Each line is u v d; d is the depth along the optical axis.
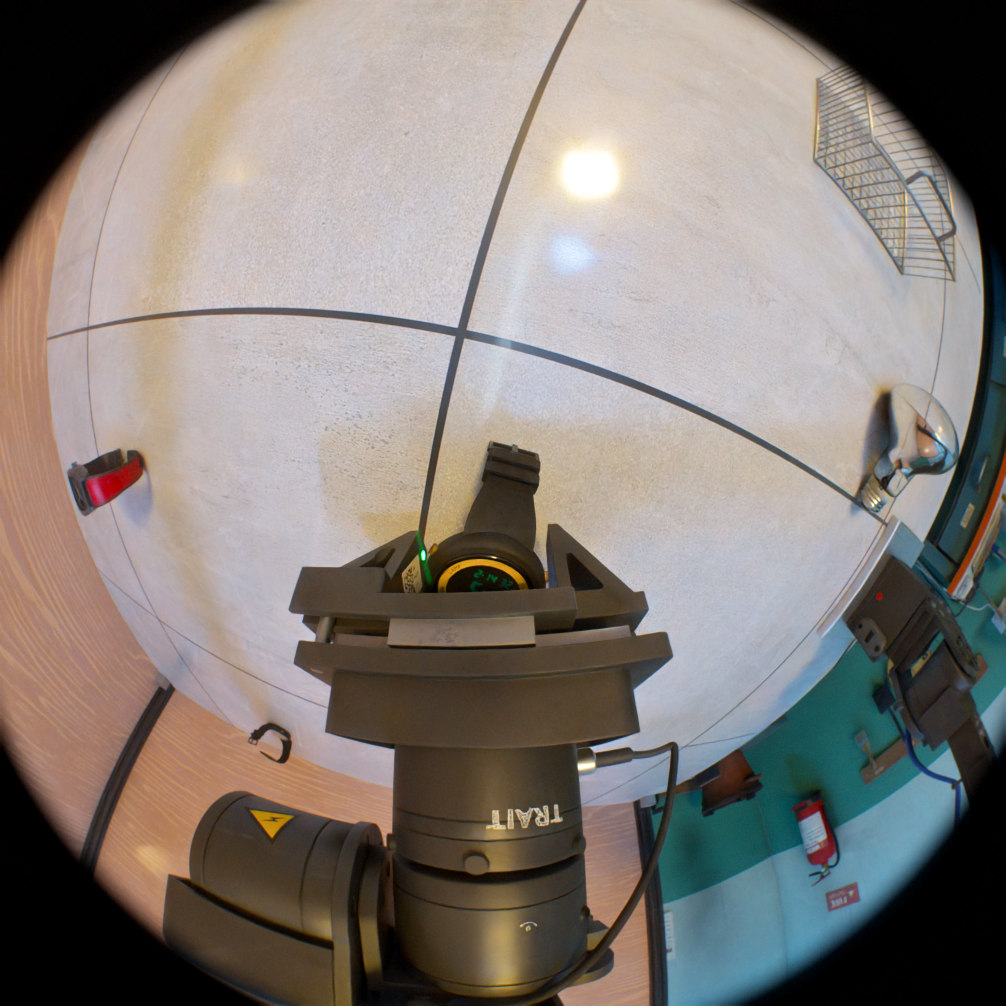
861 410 0.135
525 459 0.145
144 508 0.195
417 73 0.062
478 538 0.122
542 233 0.116
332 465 0.172
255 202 0.096
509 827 0.052
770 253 0.104
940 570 0.322
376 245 0.118
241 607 0.240
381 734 0.066
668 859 0.727
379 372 0.148
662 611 0.216
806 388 0.136
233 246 0.107
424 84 0.068
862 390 0.129
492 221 0.114
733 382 0.141
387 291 0.130
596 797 0.496
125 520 0.205
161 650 0.347
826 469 0.159
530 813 0.056
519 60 0.059
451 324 0.138
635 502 0.176
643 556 0.193
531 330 0.138
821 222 0.082
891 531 0.169
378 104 0.073
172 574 0.233
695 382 0.144
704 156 0.082
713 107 0.060
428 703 0.072
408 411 0.157
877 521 0.176
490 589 0.130
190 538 0.206
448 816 0.054
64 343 0.099
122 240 0.075
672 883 0.606
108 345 0.118
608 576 0.120
